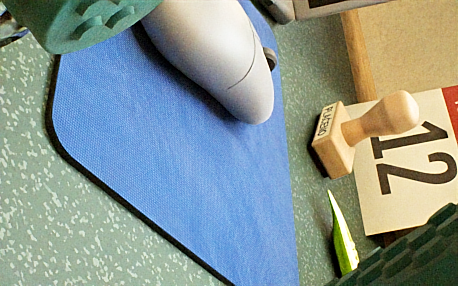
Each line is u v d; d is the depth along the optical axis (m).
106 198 0.296
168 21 0.347
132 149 0.320
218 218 0.363
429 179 0.577
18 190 0.253
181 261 0.327
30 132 0.270
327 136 0.513
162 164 0.337
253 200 0.405
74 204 0.277
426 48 0.773
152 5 0.073
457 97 0.614
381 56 0.802
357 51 0.766
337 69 0.669
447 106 0.611
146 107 0.343
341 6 0.553
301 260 0.440
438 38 0.771
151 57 0.365
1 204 0.243
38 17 0.061
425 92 0.624
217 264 0.345
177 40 0.350
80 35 0.066
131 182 0.309
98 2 0.061
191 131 0.373
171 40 0.350
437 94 0.620
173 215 0.328
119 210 0.301
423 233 0.056
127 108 0.328
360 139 0.532
